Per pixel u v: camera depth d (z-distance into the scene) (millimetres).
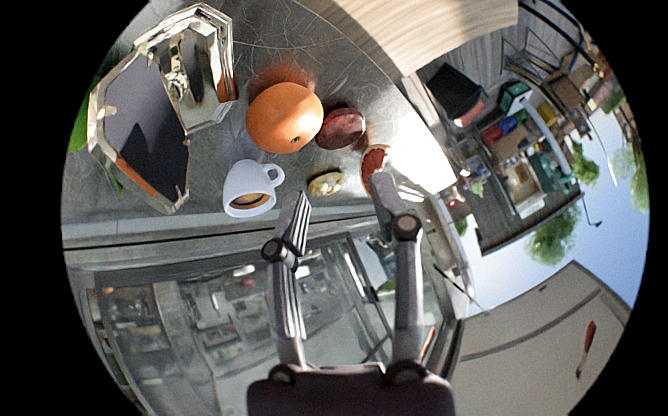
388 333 486
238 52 64
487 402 194
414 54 246
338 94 148
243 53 67
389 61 258
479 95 858
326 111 166
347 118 168
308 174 277
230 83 80
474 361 467
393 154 328
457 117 1092
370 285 541
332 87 137
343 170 314
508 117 1778
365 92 157
